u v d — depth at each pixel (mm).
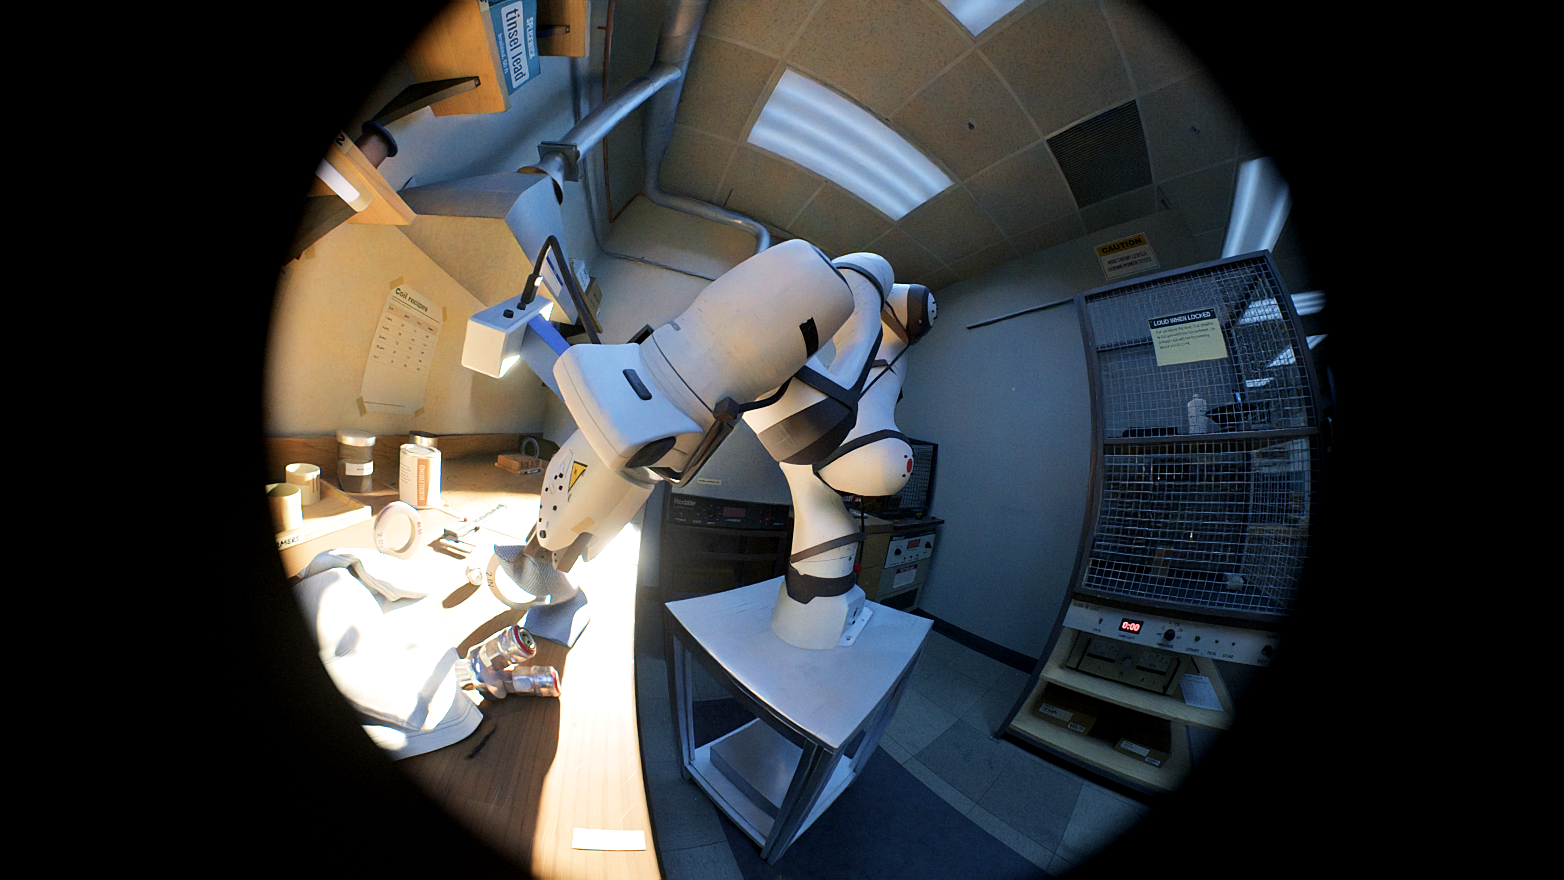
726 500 1055
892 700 385
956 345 1752
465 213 133
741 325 149
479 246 301
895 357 517
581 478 135
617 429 100
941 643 1154
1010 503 1201
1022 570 1004
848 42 462
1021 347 1295
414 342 202
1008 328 1384
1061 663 413
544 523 127
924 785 263
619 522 152
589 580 270
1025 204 1053
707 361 150
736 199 1607
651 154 881
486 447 564
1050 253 1082
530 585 147
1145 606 229
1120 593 316
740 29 406
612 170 897
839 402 254
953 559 1414
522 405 860
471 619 87
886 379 487
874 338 356
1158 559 314
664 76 441
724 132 1032
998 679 716
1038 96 389
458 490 271
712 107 849
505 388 694
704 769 283
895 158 1097
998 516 1244
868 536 1230
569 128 406
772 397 186
